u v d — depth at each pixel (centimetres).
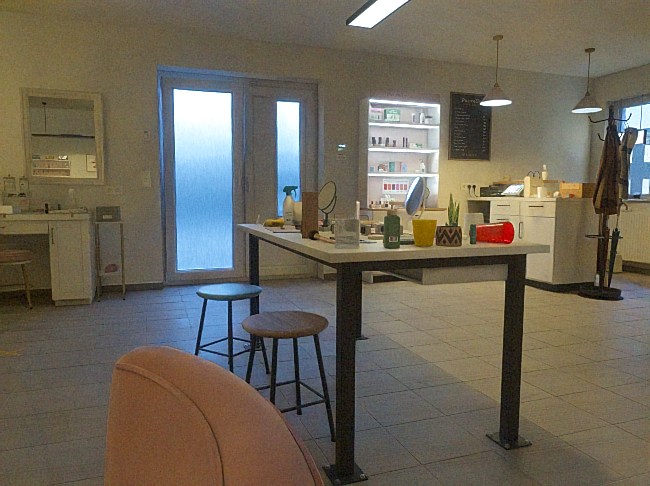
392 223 160.4
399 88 556.3
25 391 233.3
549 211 475.3
